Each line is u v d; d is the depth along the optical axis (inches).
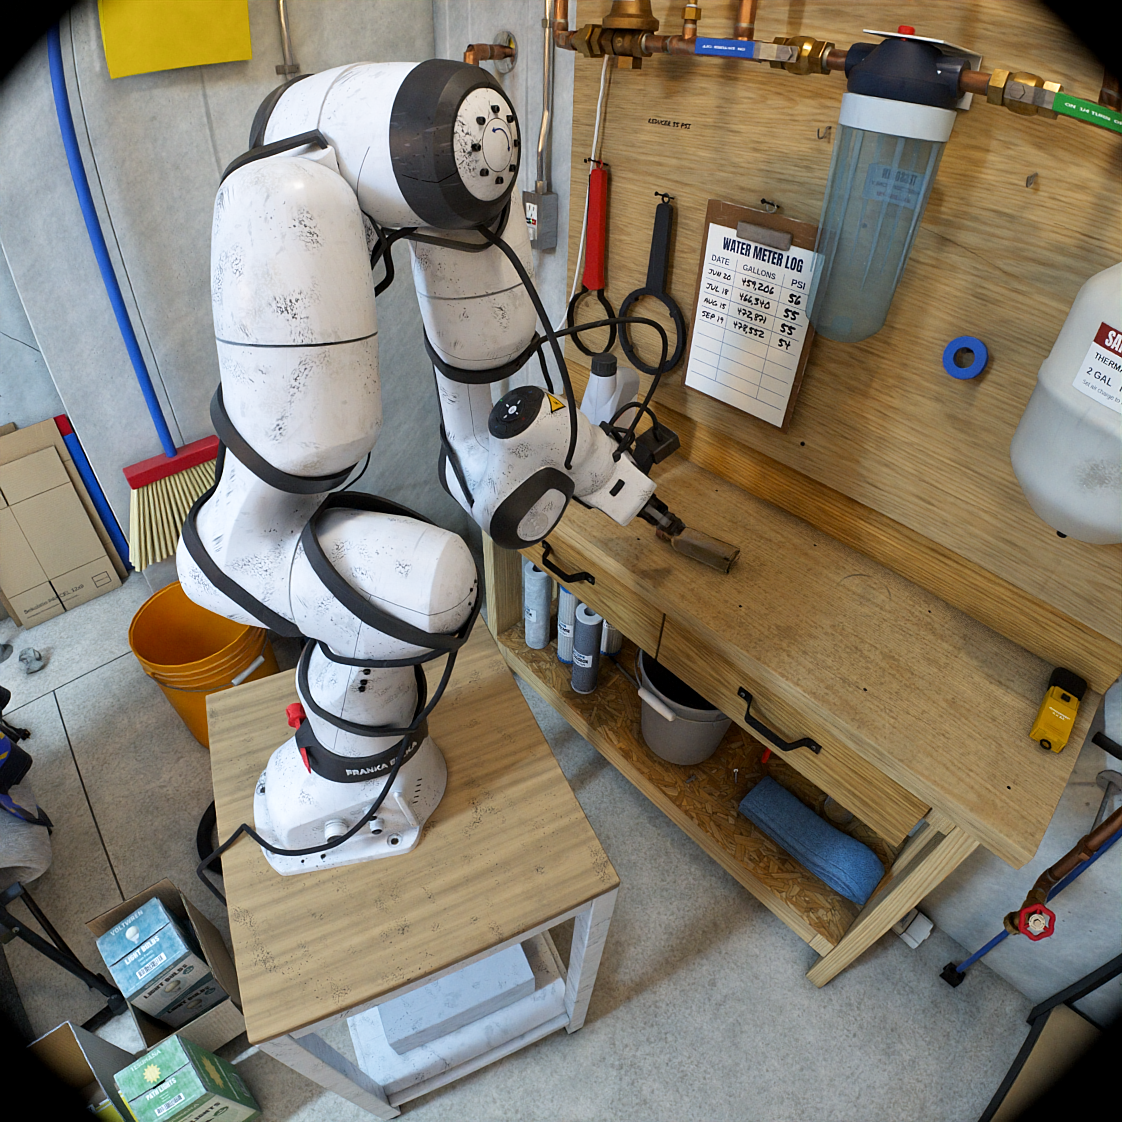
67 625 73.06
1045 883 33.62
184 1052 33.44
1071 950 40.22
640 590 39.39
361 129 14.75
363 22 46.37
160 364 49.72
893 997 45.96
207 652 64.93
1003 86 20.61
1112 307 19.72
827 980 45.30
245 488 17.03
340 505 20.08
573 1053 43.34
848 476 38.74
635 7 30.29
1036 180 24.78
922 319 31.47
